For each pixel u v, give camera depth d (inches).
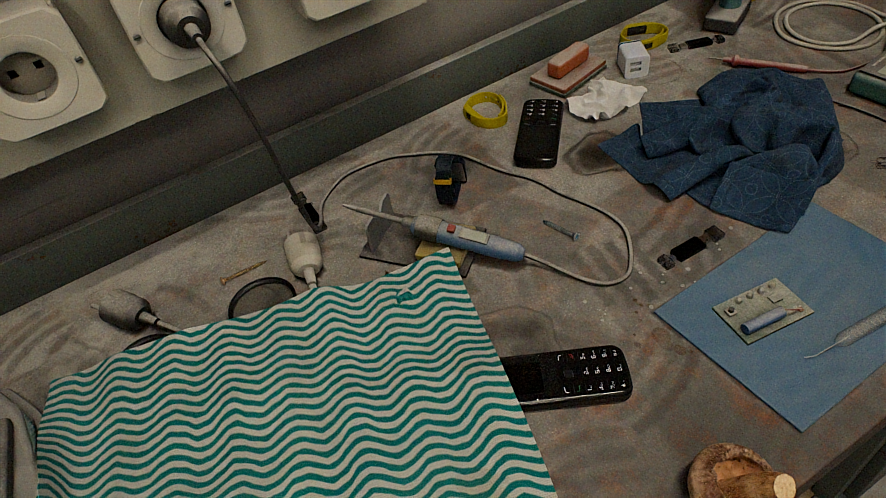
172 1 19.04
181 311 25.88
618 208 26.49
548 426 20.36
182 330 24.40
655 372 21.14
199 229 29.18
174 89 22.32
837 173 25.65
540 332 22.83
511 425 20.05
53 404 23.28
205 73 22.56
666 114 29.66
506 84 33.78
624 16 36.21
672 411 20.13
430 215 27.73
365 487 19.33
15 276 26.40
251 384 22.32
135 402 22.73
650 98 31.27
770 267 23.26
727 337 21.53
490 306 23.93
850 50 31.61
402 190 29.11
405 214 27.99
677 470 18.86
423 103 32.30
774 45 32.88
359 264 26.32
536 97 32.62
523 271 24.87
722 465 17.78
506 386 20.71
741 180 25.26
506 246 24.42
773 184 24.67
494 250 24.51
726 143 27.93
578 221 26.29
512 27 33.05
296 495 19.65
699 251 24.26
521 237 26.11
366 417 20.84
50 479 20.17
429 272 25.06
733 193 25.31
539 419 20.56
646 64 32.03
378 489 19.21
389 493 19.08
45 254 26.52
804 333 21.24
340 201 29.18
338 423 20.81
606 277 24.12
